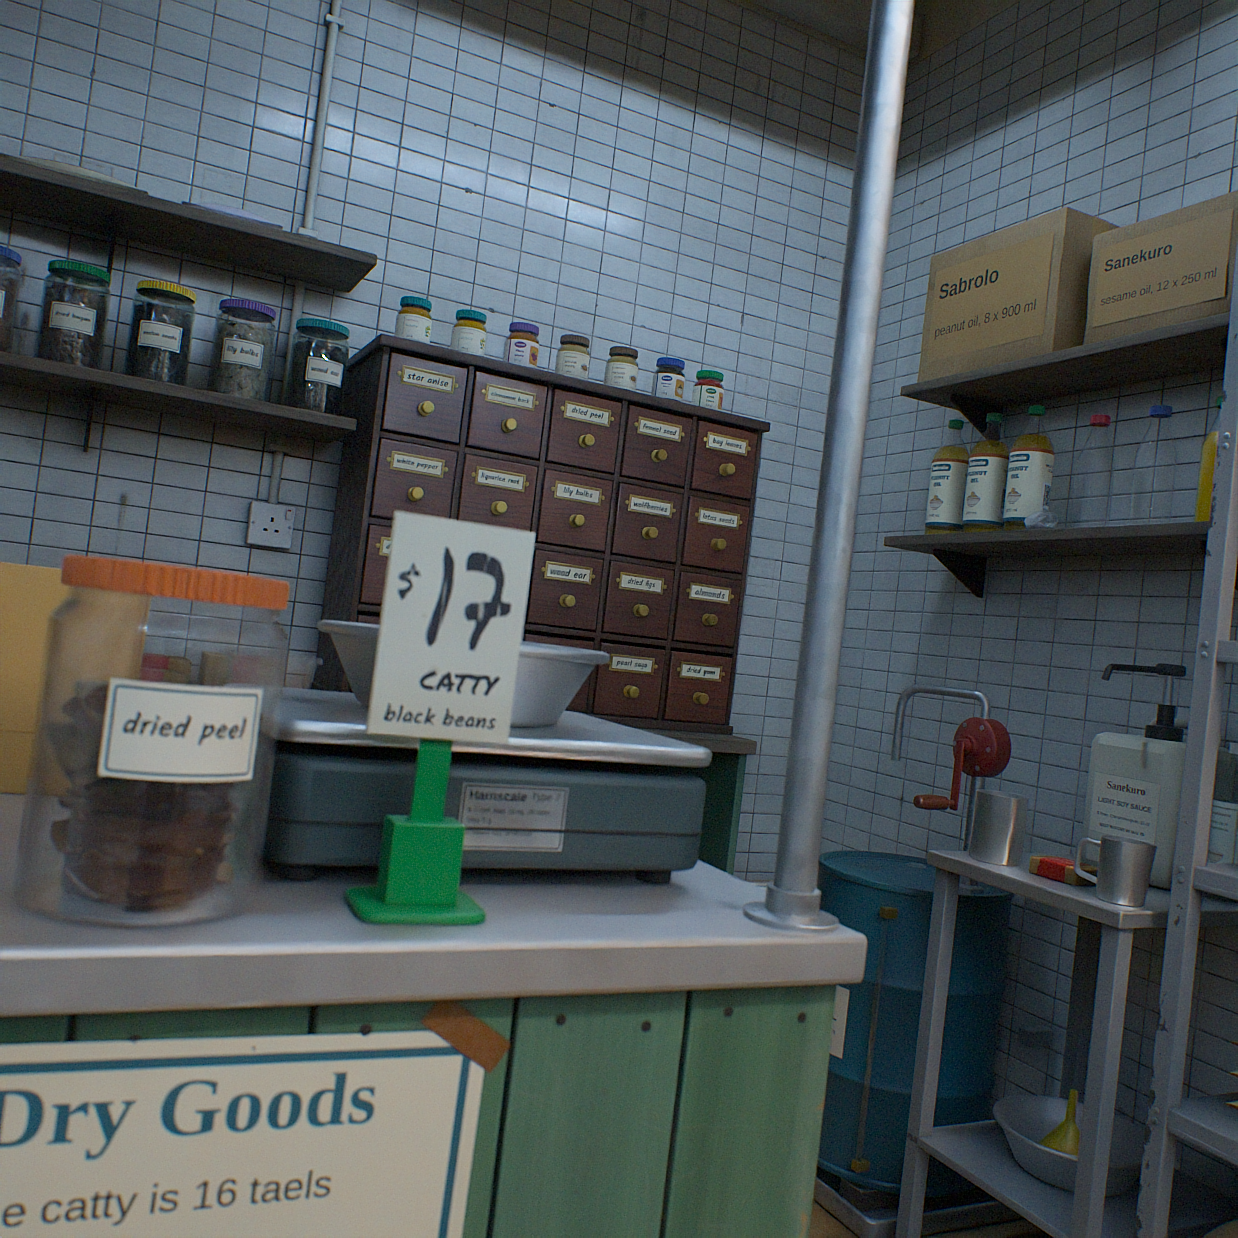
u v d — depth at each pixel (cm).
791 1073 66.8
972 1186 209.8
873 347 69.6
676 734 230.1
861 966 67.6
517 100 250.5
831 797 288.0
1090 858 191.4
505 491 221.3
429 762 61.0
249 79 225.1
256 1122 53.0
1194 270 186.0
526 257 252.5
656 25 265.4
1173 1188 181.2
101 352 214.6
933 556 264.4
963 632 252.6
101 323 199.8
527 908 64.6
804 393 287.2
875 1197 205.2
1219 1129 149.3
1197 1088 190.1
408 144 239.9
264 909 58.0
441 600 60.4
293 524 231.5
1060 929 219.3
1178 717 201.7
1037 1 254.8
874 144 69.5
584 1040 60.7
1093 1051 161.0
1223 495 157.9
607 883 73.7
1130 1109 201.0
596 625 231.5
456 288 245.5
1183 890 156.3
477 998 57.8
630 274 264.2
